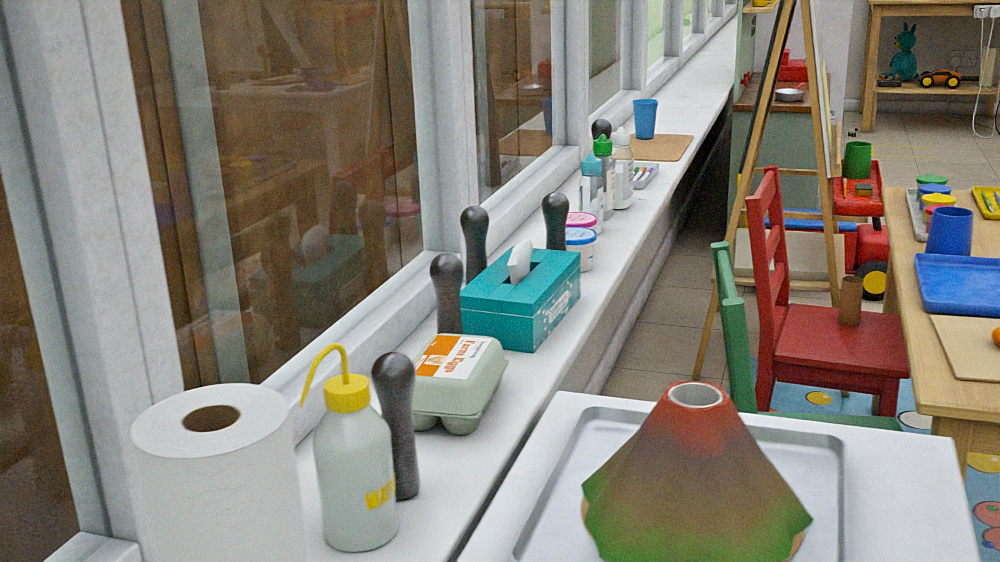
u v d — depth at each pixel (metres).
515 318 1.303
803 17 2.143
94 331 0.773
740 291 3.131
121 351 0.795
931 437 1.029
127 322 0.800
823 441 0.998
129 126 0.783
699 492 0.827
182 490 0.643
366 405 0.877
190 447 0.646
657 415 0.861
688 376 2.561
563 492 0.948
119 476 0.822
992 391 1.245
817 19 2.308
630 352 2.716
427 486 1.008
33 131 0.722
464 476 1.024
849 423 1.678
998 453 1.258
